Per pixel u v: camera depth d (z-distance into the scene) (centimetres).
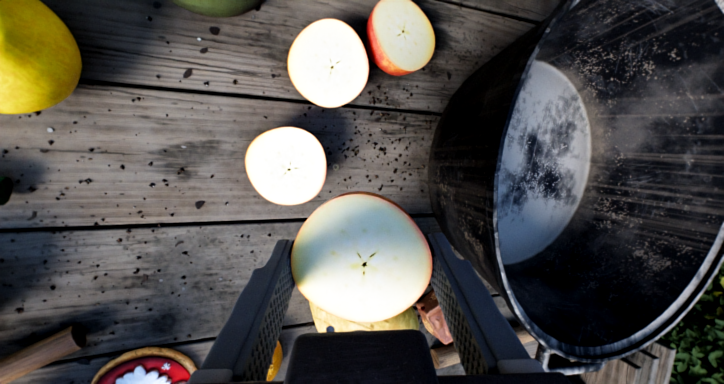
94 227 28.5
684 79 35.5
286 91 31.5
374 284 16.8
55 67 20.7
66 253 27.5
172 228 30.1
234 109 30.2
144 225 29.9
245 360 10.3
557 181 46.0
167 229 29.9
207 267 31.7
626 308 36.1
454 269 14.4
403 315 26.9
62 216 27.0
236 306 12.8
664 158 40.1
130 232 28.8
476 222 26.7
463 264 14.8
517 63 24.1
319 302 17.5
